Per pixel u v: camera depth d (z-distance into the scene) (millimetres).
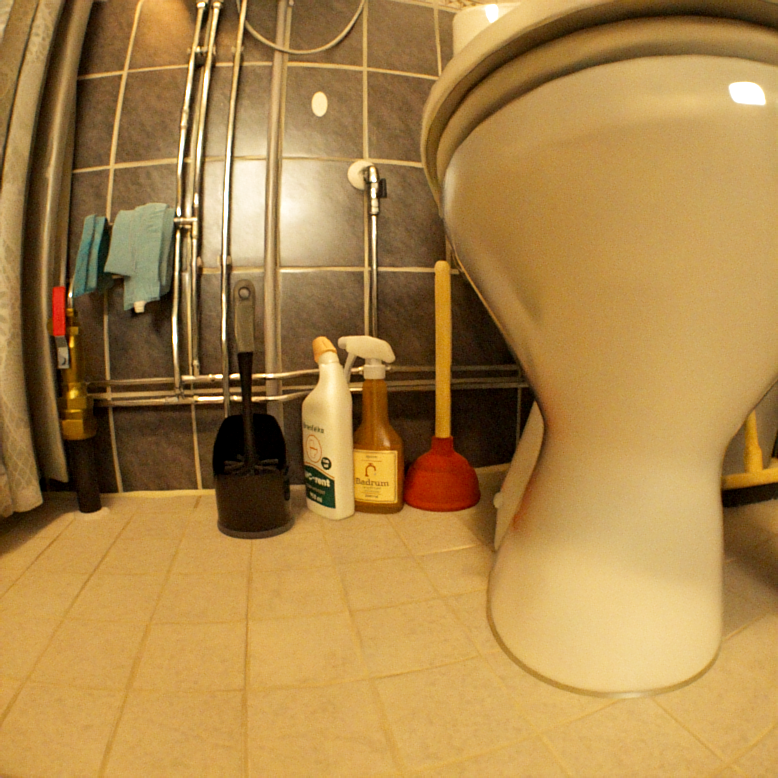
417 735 251
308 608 414
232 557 515
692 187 144
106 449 686
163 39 603
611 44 137
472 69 186
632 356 222
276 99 657
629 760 199
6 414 476
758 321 174
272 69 650
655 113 133
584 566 294
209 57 603
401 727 260
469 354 822
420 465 699
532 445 472
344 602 428
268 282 700
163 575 456
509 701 277
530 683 294
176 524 602
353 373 739
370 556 529
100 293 646
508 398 853
